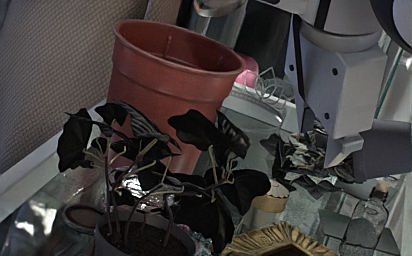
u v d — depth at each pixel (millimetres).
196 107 1044
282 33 1864
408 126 1188
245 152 761
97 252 780
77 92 1704
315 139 1332
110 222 789
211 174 811
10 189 966
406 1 552
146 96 1033
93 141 781
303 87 786
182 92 1024
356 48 719
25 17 1737
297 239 1024
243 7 1985
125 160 1070
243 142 762
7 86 1777
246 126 2116
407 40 570
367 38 716
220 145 760
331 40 714
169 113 1038
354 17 685
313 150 1233
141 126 753
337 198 1637
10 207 989
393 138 1177
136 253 773
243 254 946
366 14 685
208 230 827
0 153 1775
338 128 758
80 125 773
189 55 1158
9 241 2221
